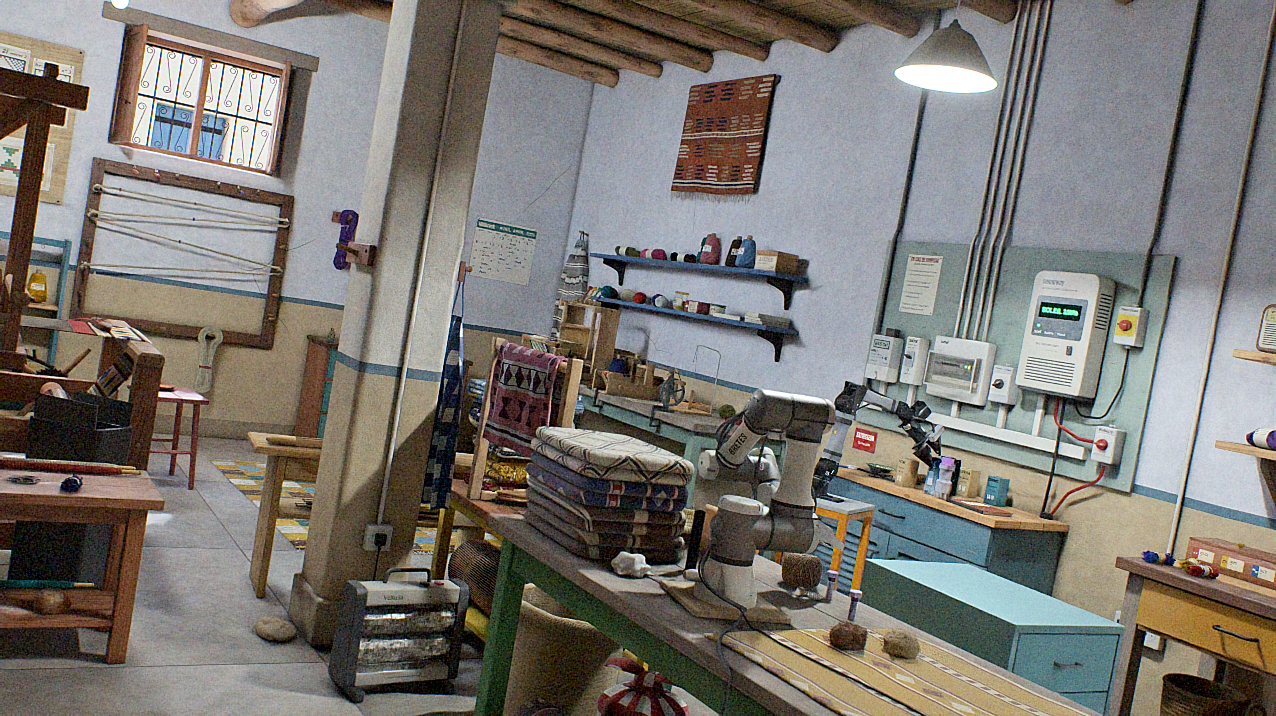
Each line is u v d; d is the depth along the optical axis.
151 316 6.708
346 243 7.186
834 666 1.934
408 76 3.549
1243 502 3.700
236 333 6.942
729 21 6.026
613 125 7.727
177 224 6.718
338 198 7.203
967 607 2.768
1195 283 3.941
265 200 6.924
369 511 3.656
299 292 7.148
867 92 5.539
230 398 7.008
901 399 5.055
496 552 4.000
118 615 3.184
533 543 2.494
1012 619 2.675
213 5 6.667
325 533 3.663
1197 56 4.043
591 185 7.889
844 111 5.669
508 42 7.283
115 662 3.195
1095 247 4.310
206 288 6.852
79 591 3.373
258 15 6.410
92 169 6.409
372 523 3.666
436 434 3.913
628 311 7.241
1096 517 4.160
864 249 5.416
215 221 6.748
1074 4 4.536
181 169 6.690
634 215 7.329
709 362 6.402
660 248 7.005
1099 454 4.090
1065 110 4.509
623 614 2.142
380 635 3.340
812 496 2.418
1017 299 4.571
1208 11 4.028
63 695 2.934
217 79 9.615
